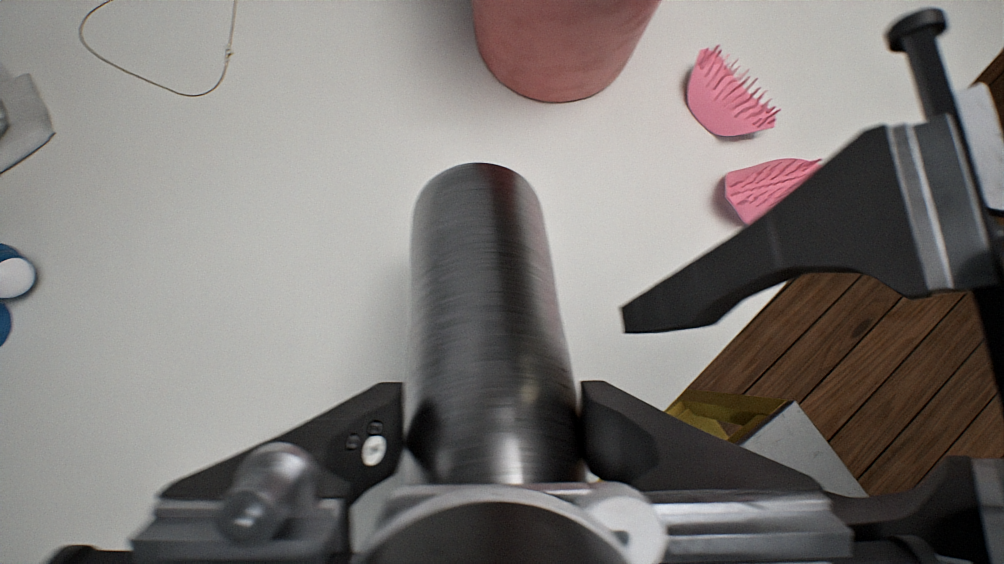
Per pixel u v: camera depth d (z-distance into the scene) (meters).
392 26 0.484
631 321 0.163
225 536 0.096
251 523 0.094
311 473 0.109
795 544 0.102
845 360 1.142
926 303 1.170
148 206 0.446
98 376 0.417
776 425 0.654
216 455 0.407
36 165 0.452
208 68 0.472
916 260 0.116
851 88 0.479
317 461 0.129
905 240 0.118
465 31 0.484
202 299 0.431
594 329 0.431
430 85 0.472
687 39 0.486
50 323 0.425
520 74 0.434
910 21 0.125
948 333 1.157
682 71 0.479
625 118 0.469
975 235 0.112
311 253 0.440
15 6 0.483
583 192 0.455
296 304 0.432
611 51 0.397
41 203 0.445
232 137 0.460
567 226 0.448
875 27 0.493
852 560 0.101
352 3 0.488
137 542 0.101
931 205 0.117
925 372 1.139
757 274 0.139
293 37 0.480
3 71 0.468
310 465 0.110
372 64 0.476
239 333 0.426
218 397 0.416
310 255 0.440
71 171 0.451
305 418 0.414
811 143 0.467
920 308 1.168
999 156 0.114
